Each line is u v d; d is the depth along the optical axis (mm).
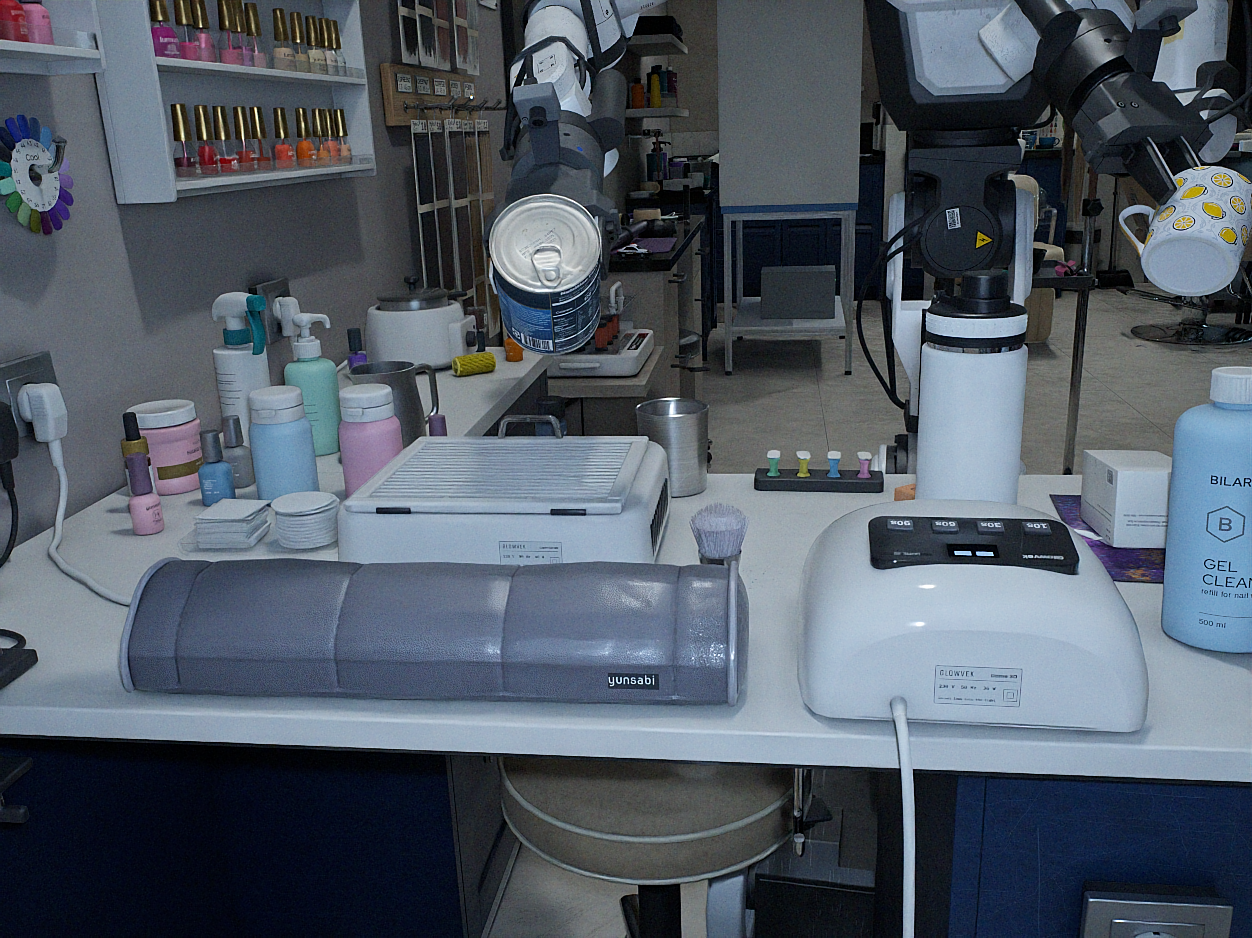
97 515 1102
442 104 2064
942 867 752
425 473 933
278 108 1510
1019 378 793
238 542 985
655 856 1052
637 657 679
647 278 2754
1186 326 5543
